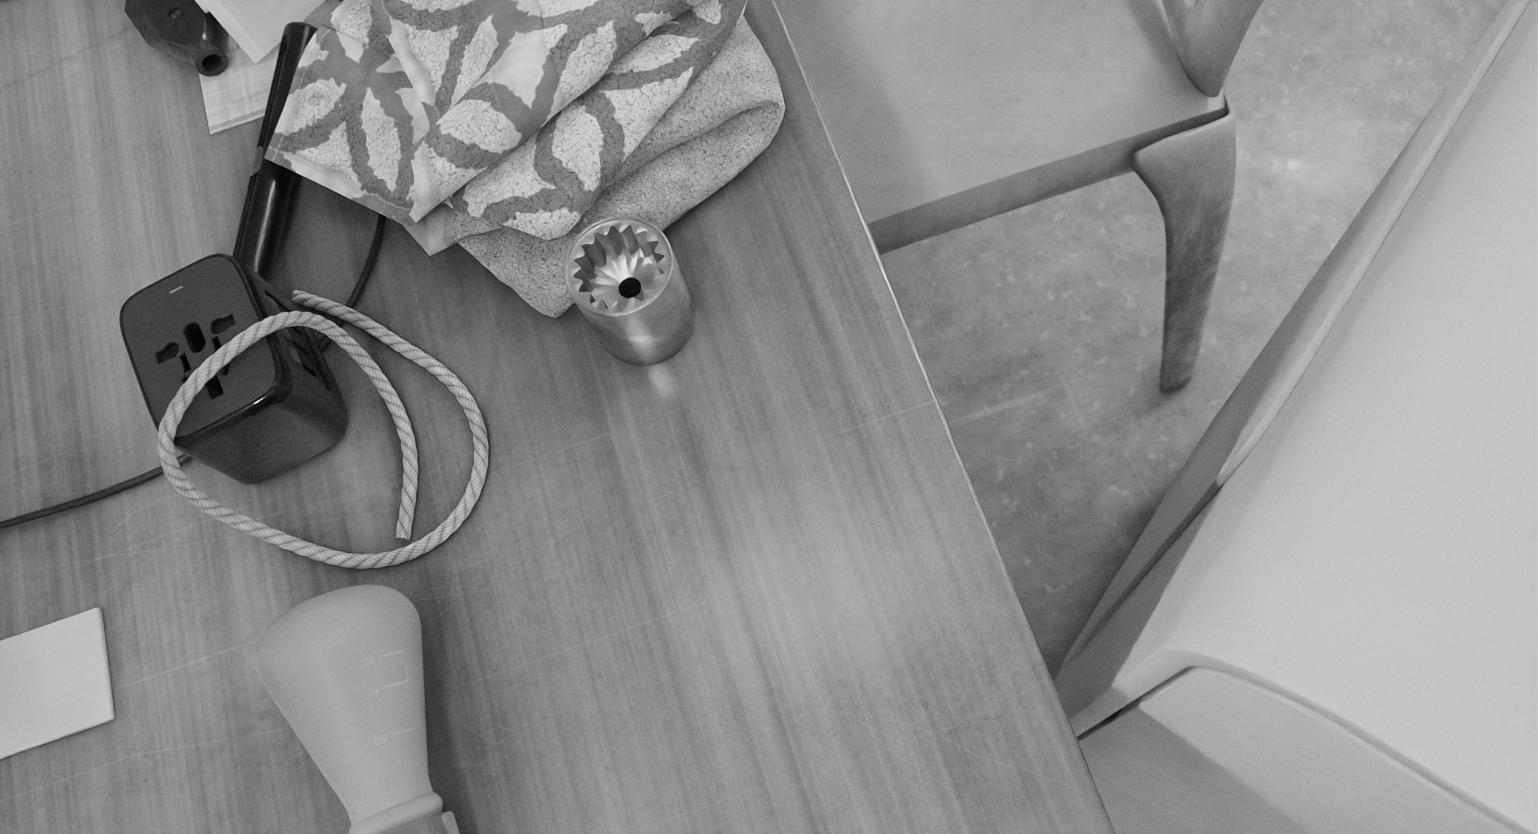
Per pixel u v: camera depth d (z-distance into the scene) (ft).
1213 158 2.837
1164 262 4.182
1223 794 1.507
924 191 2.769
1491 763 0.915
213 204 1.684
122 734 1.440
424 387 1.552
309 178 1.601
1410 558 0.974
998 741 1.329
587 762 1.370
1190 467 2.864
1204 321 3.592
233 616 1.475
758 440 1.478
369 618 1.296
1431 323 1.074
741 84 1.528
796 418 1.483
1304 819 1.339
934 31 2.956
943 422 1.461
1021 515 3.937
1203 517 1.573
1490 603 0.953
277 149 1.612
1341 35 4.408
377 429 1.539
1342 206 4.181
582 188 1.457
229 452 1.425
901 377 1.486
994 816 1.304
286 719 1.306
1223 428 2.353
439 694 1.415
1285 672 0.967
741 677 1.383
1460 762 0.917
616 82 1.472
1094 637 2.644
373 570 1.476
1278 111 4.331
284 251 1.645
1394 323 1.106
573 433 1.508
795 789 1.335
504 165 1.477
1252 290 4.113
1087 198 4.297
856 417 1.475
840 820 1.319
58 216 1.706
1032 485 3.967
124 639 1.480
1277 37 4.434
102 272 1.666
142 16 1.751
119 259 1.670
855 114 2.868
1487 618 0.950
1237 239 4.182
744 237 1.575
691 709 1.377
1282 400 1.407
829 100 2.890
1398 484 1.006
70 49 1.807
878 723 1.350
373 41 1.581
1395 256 1.194
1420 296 1.103
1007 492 3.968
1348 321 1.243
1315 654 0.964
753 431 1.483
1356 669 0.949
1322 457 1.066
